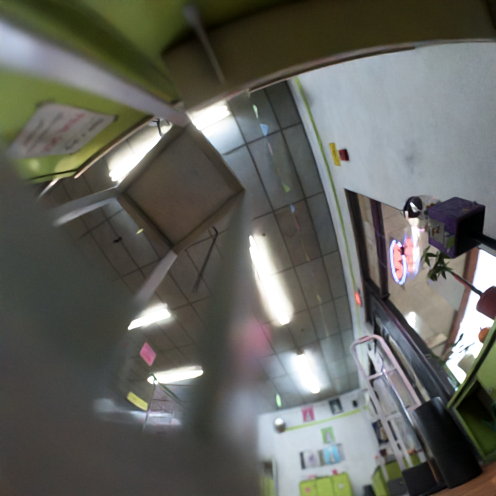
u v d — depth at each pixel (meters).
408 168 1.151
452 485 0.449
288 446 5.647
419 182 1.098
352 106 1.448
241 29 0.306
